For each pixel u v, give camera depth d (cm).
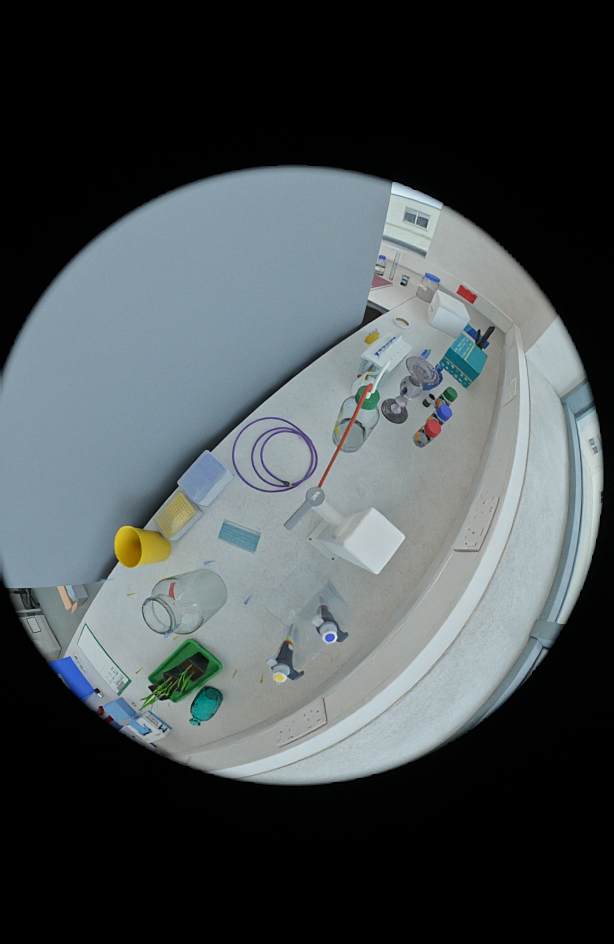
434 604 31.8
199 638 46.7
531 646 16.0
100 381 25.6
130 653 42.4
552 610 17.1
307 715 25.6
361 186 15.8
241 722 36.0
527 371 44.9
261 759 15.3
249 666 44.3
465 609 25.5
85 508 38.0
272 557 54.2
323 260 39.8
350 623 48.2
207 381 49.7
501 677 16.7
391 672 24.9
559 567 22.4
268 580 52.4
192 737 30.2
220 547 54.9
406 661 24.6
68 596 106.3
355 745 16.4
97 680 33.7
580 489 25.8
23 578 19.4
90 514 40.6
